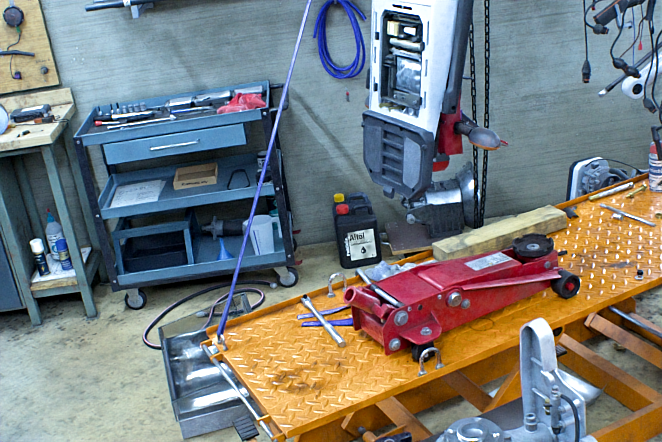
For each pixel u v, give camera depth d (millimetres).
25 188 4128
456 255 2783
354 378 2318
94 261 4151
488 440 1986
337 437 2929
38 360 3746
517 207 4401
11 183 4023
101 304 4143
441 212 4045
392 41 2421
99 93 4068
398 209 4372
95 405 3375
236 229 4198
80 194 4154
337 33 4016
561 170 4335
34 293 3963
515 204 4394
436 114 2318
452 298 2367
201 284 4189
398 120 2417
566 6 4018
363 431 2909
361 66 4026
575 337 3272
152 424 3212
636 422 2693
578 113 4223
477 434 2019
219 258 3995
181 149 3706
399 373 2310
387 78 2487
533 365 2186
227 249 4128
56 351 3795
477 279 2441
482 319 2495
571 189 3690
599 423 2868
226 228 4199
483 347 2365
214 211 4327
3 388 3576
